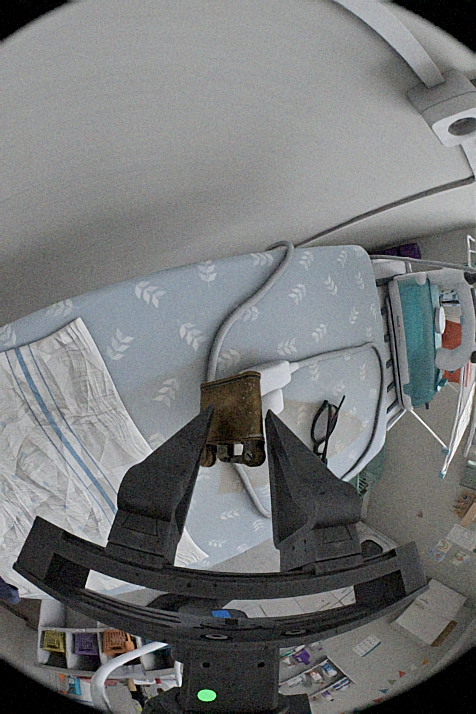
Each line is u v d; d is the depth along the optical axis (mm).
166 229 356
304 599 1306
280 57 57
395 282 290
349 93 86
